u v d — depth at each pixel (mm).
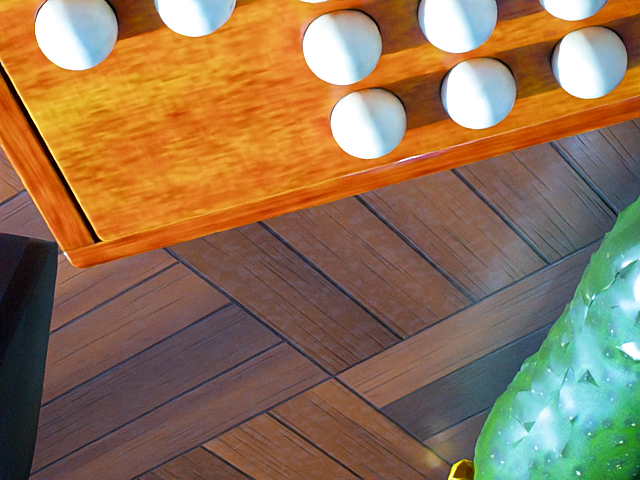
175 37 371
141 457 547
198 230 419
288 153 403
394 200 474
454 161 414
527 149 467
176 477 558
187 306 495
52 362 505
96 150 393
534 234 494
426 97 396
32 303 120
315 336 514
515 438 516
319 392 535
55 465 544
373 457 566
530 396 509
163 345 507
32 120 389
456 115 390
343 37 369
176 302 493
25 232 463
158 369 515
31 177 398
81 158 394
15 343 115
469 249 495
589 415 494
